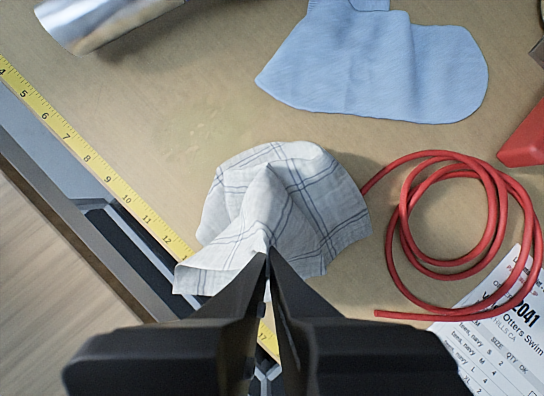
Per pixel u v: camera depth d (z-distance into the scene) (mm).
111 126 202
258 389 1113
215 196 198
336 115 216
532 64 230
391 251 214
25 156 228
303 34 198
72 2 155
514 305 222
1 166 195
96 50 201
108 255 226
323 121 215
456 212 225
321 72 205
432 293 224
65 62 199
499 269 228
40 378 194
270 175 156
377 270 220
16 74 196
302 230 152
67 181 1048
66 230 203
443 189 224
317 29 198
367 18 207
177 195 207
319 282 216
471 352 226
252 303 80
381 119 219
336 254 211
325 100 210
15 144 229
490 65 227
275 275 93
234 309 70
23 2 197
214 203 199
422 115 218
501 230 222
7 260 192
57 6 155
